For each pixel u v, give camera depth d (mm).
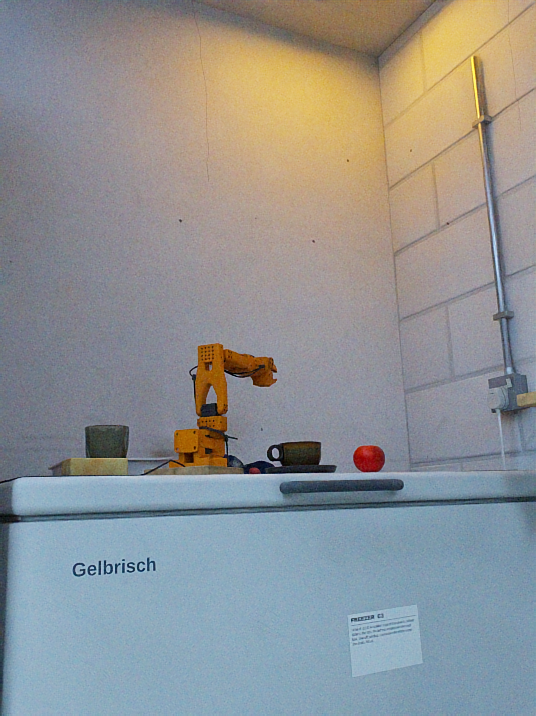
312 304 2092
